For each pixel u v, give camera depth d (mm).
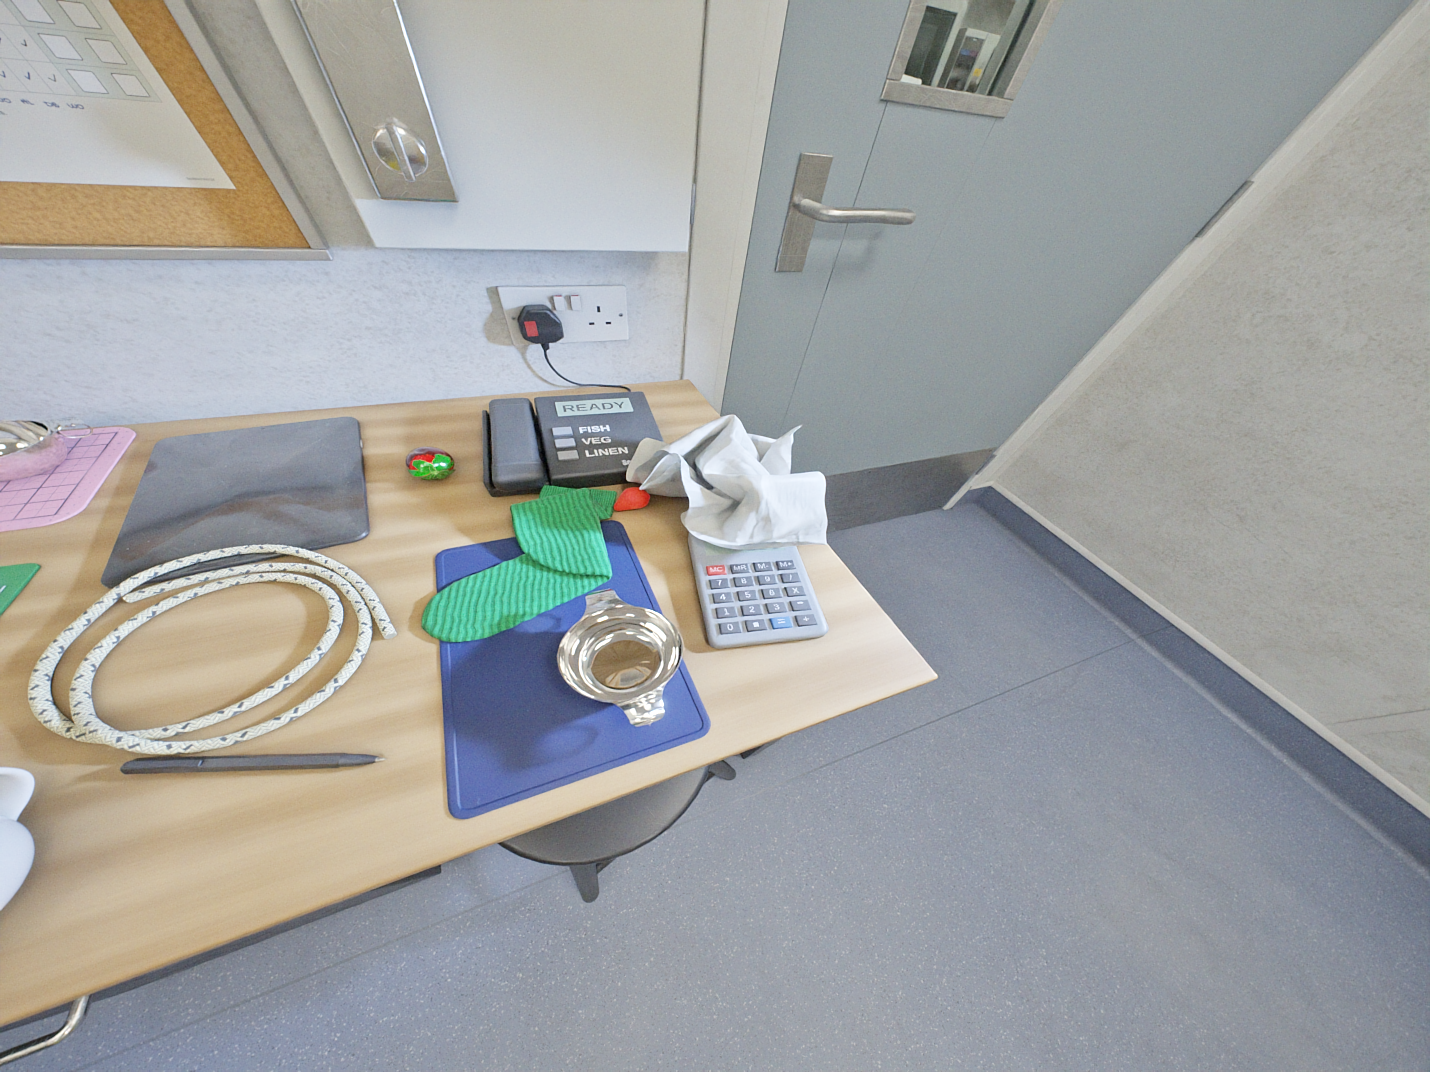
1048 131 598
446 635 357
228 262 437
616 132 388
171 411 530
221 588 371
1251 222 880
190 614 354
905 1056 670
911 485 1366
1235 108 662
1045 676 1162
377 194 361
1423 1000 775
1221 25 559
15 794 249
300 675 325
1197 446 1050
